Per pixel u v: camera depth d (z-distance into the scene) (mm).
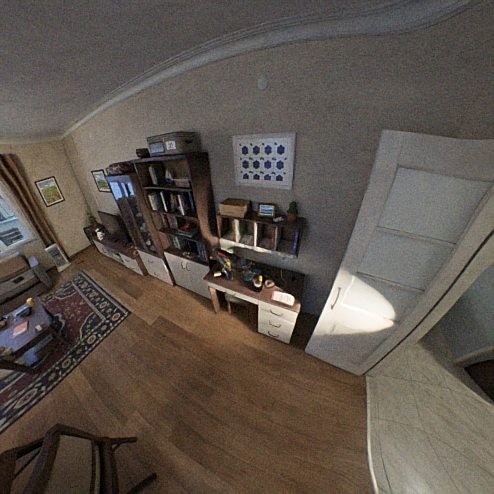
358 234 855
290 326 1566
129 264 2836
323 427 1123
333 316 1237
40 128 1921
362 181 1119
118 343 1812
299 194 1379
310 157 1198
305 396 1358
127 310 2249
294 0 612
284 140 1208
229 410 1298
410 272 794
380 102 846
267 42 918
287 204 1472
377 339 1112
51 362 1441
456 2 534
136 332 1960
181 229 1984
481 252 559
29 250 2563
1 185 2060
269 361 1665
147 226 2018
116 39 744
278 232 1483
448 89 644
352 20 671
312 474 842
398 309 926
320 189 1283
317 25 755
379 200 725
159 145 1372
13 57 730
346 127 1002
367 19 643
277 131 1203
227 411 1291
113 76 1191
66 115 1783
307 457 947
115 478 657
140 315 2186
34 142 2350
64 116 1793
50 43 662
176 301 2407
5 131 1727
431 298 762
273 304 1463
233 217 1529
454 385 1113
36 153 2428
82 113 1918
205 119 1388
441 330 1558
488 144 409
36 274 2276
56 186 2923
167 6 600
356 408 1199
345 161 1107
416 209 661
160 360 1678
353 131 995
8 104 1144
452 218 579
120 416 1162
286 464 924
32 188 2484
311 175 1260
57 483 485
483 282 1163
